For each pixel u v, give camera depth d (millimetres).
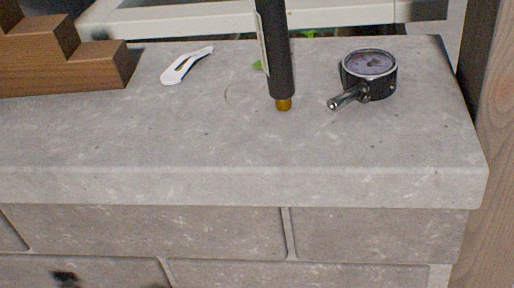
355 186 358
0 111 452
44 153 393
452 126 379
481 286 551
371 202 369
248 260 472
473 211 466
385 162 351
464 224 398
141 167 369
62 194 396
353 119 397
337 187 361
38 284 530
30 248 494
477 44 382
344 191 363
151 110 433
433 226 402
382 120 393
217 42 536
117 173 372
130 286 515
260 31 361
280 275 477
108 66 450
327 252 441
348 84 418
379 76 399
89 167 374
